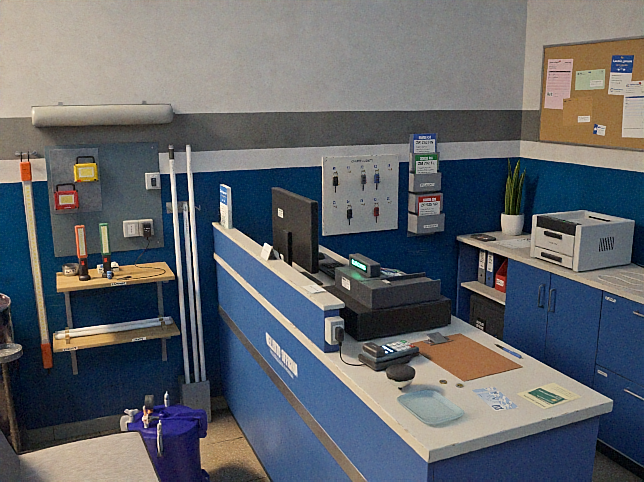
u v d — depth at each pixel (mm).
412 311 2189
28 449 2903
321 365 2086
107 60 3023
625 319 2844
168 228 3310
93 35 2975
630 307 2812
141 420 2706
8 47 2839
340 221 3690
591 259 3158
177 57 3152
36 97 2930
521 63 4000
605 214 3517
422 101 3766
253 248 2765
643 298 2736
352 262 2371
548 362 3348
